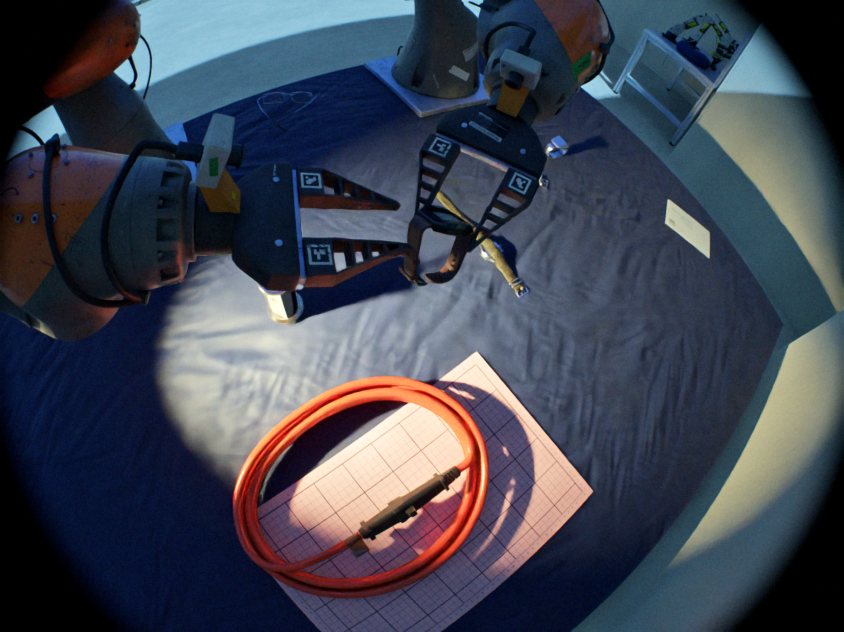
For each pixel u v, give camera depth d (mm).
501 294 677
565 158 886
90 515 385
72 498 385
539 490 537
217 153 197
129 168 178
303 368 565
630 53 3408
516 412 586
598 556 499
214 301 584
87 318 228
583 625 530
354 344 595
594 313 695
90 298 200
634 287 743
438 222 342
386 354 597
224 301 587
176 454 470
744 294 824
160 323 549
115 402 477
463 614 438
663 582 490
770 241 1912
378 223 700
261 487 478
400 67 866
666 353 687
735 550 408
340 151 768
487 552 486
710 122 1927
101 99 431
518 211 369
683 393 654
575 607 456
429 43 776
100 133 448
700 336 724
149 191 206
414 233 354
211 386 526
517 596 460
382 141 800
